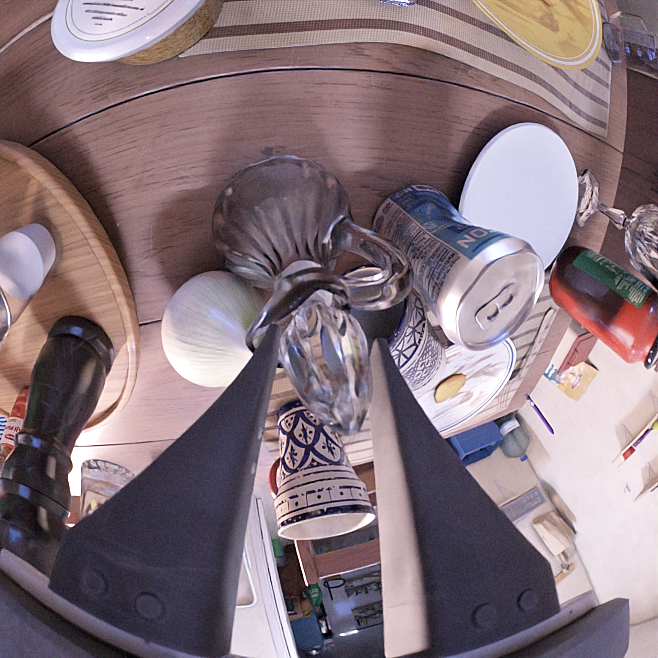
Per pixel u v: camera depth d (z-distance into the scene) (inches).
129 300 7.07
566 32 4.32
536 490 65.55
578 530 56.17
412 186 7.80
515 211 9.17
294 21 4.58
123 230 6.92
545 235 10.15
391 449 2.48
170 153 6.12
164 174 6.40
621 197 31.09
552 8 3.75
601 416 54.87
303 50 5.25
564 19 3.94
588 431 59.25
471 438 82.34
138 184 6.32
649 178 23.53
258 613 53.96
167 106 5.33
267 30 4.62
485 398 16.14
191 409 11.81
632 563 29.81
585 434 60.30
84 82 4.00
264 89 5.74
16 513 2.52
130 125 5.30
